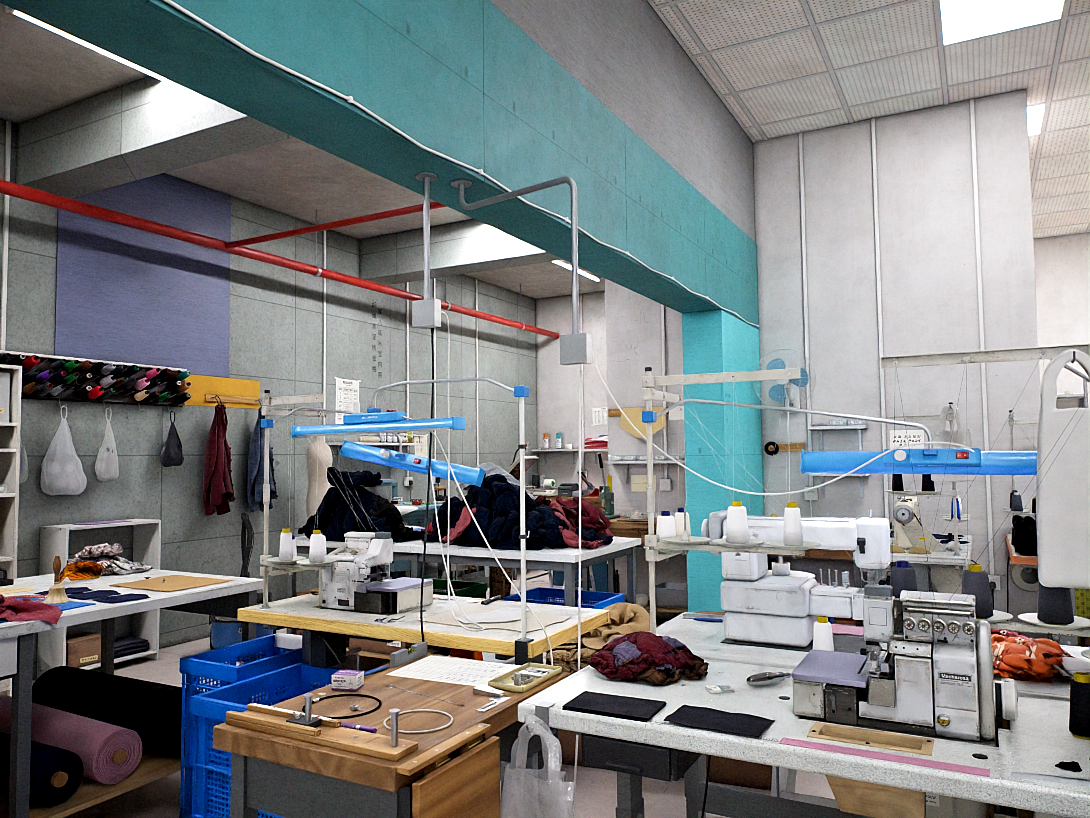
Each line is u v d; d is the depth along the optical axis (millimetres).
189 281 5784
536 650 2304
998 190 5223
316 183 5885
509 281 9278
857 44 4592
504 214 3020
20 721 2448
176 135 4067
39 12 1623
